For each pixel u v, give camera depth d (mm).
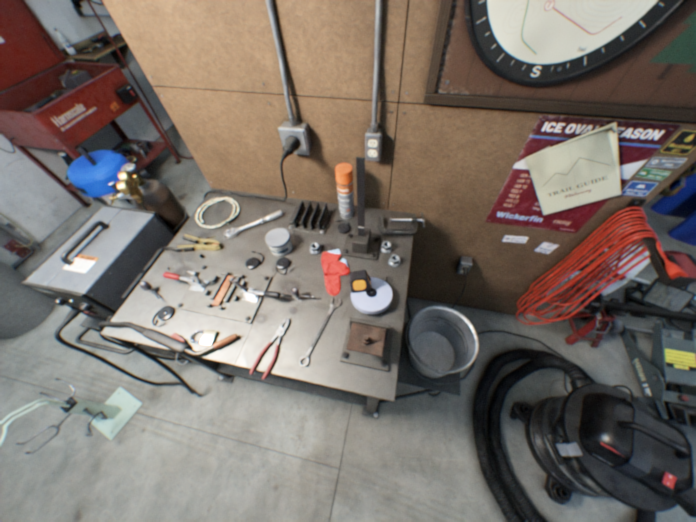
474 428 1405
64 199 2428
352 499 1289
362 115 933
